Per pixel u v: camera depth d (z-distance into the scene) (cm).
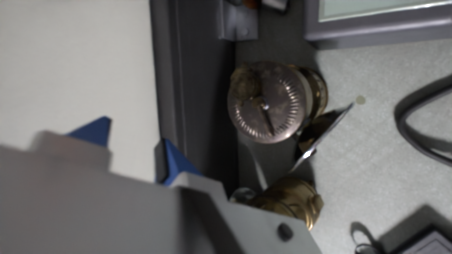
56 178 5.1
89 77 13.3
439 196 19.7
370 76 20.7
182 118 18.7
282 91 14.6
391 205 21.3
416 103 19.1
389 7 14.3
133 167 16.1
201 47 20.4
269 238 8.1
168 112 17.9
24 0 10.7
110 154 7.7
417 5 13.7
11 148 5.0
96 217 5.0
